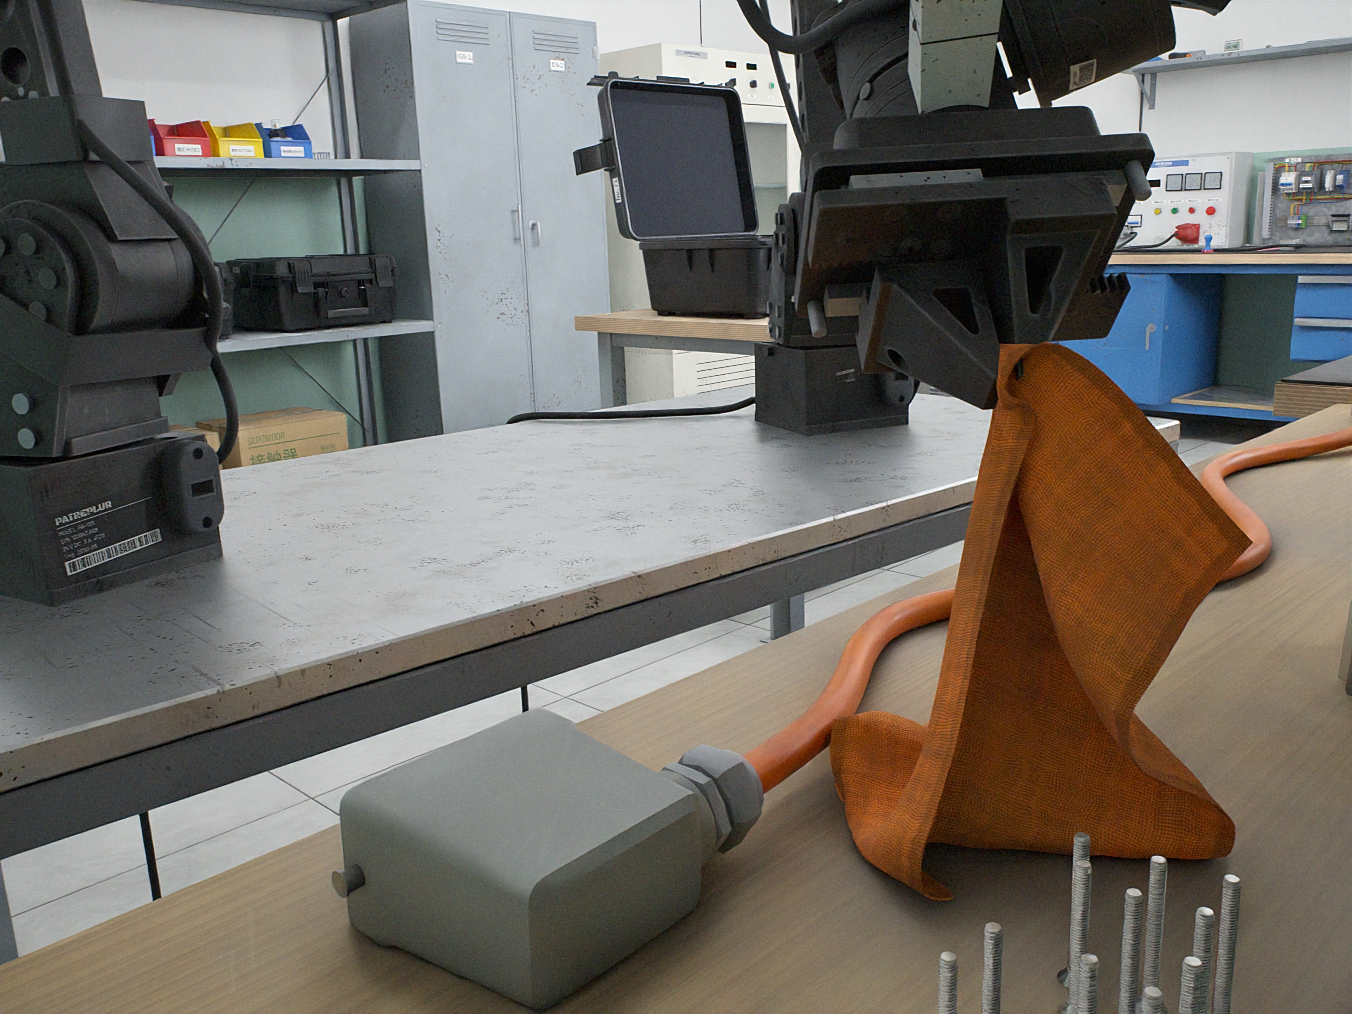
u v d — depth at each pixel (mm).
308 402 4598
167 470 589
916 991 287
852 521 675
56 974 306
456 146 4415
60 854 1952
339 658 473
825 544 662
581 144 4842
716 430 951
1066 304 363
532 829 295
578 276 4930
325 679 470
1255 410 4780
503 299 4671
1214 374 5323
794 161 5602
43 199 538
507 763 325
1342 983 285
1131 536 335
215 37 4145
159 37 4011
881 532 697
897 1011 280
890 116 371
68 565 553
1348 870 333
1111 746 351
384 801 303
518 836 291
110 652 484
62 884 1860
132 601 552
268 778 2200
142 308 552
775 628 1284
